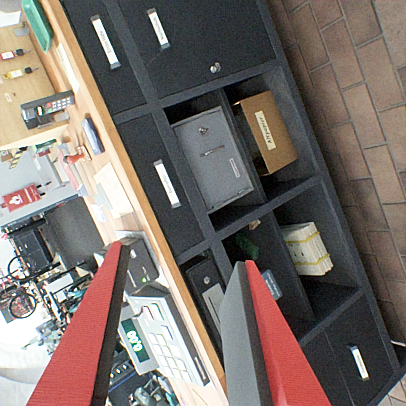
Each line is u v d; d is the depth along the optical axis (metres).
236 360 0.073
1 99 1.276
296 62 1.695
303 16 1.573
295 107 1.502
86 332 0.058
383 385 1.631
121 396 7.439
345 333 1.546
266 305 0.073
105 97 1.146
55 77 1.287
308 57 1.635
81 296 5.197
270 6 1.682
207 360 1.235
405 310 1.780
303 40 1.620
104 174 1.284
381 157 1.553
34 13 1.182
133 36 1.200
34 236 12.635
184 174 1.252
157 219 1.197
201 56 1.312
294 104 1.500
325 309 1.585
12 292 12.816
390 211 1.624
